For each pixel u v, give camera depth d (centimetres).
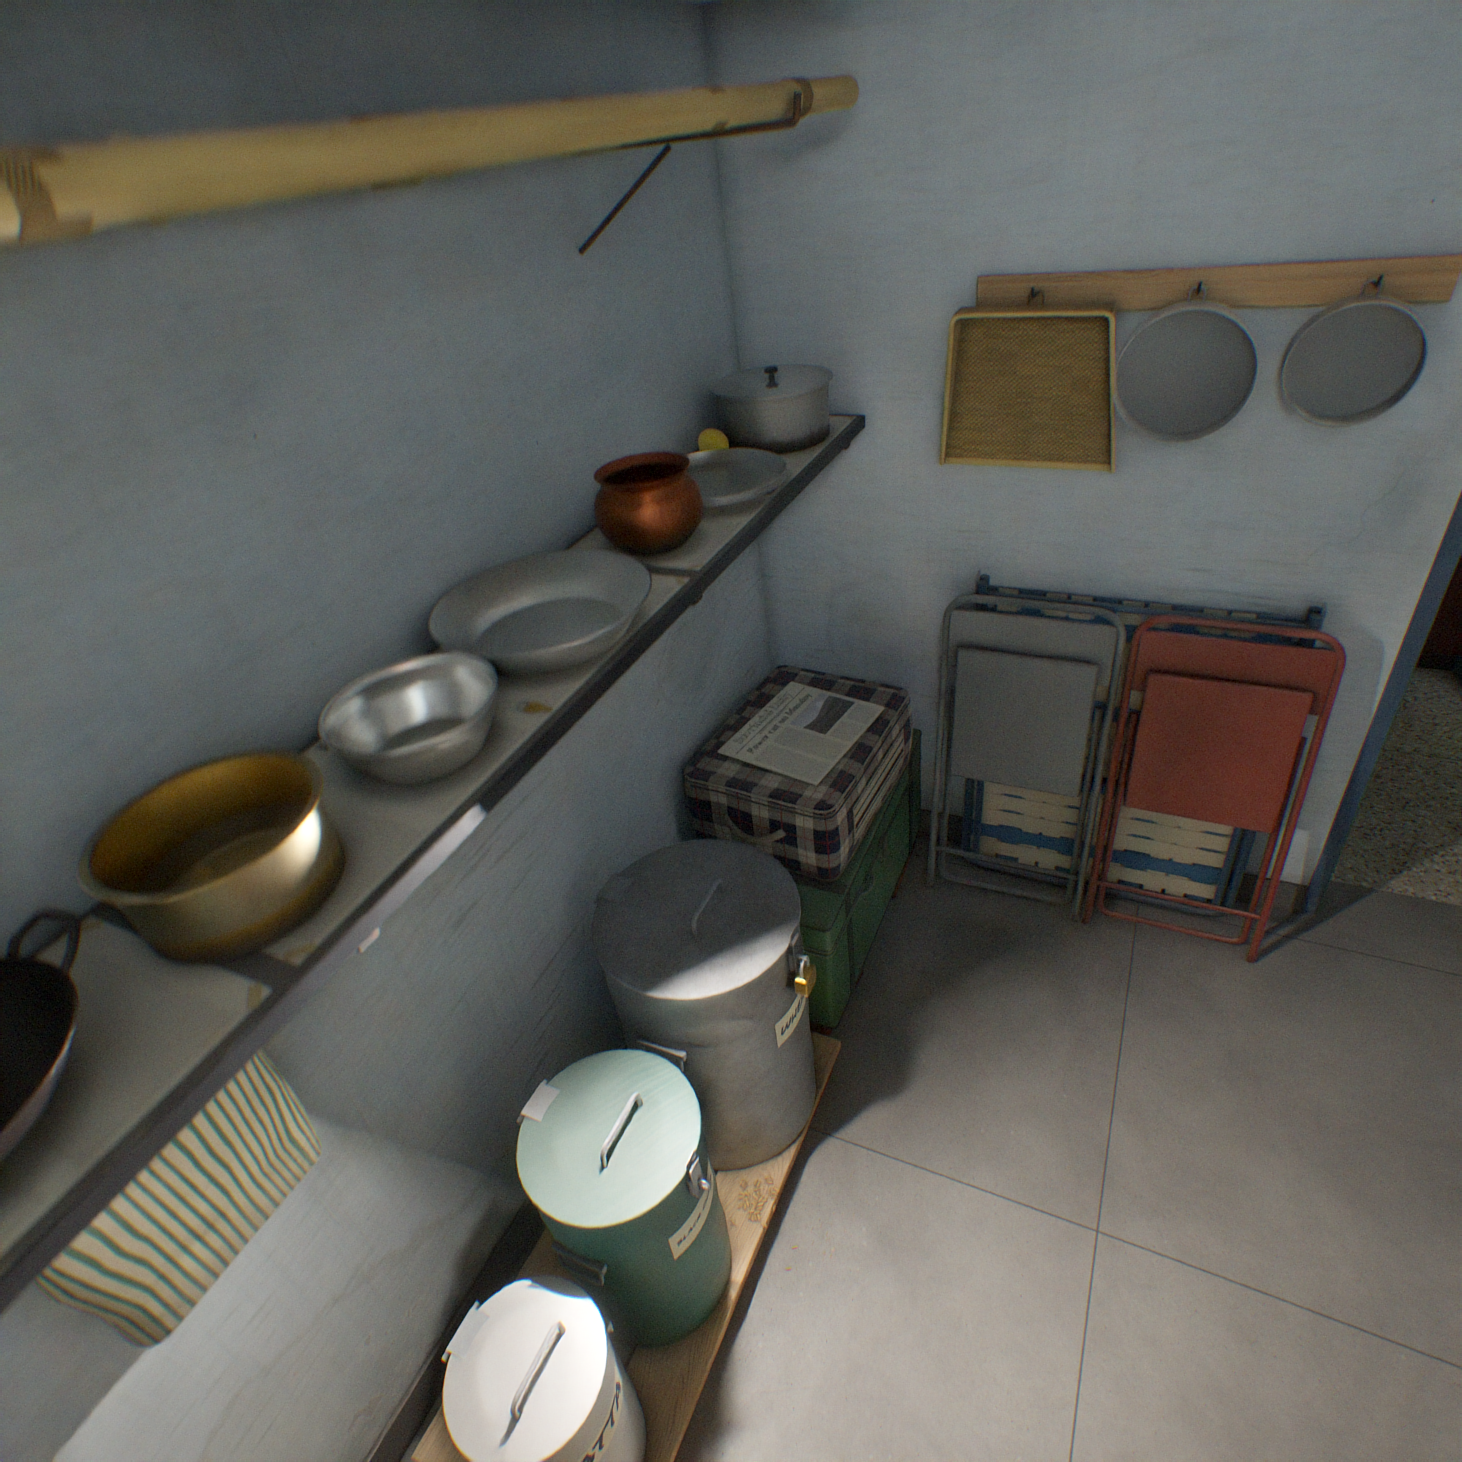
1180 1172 180.1
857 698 218.8
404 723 113.3
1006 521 202.4
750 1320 166.9
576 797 174.1
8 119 76.0
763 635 247.0
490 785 101.9
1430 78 134.5
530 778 159.3
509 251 132.5
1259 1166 179.4
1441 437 159.3
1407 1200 171.5
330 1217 131.5
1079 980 220.6
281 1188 111.4
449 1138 154.6
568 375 150.2
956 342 179.8
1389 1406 146.8
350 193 106.5
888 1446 149.2
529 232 135.7
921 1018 216.8
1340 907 229.9
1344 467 168.2
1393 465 164.7
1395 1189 173.3
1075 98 153.0
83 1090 73.5
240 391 98.1
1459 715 287.3
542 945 171.6
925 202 171.7
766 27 165.9
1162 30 143.5
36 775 85.9
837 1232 178.1
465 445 130.9
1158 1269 166.3
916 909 245.6
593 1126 140.4
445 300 122.7
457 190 121.4
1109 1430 147.8
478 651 128.2
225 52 91.0
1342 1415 146.4
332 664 115.6
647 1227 133.0
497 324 132.7
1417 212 143.5
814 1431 152.0
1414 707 293.1
